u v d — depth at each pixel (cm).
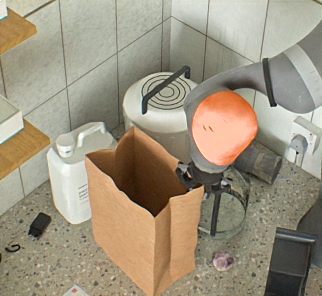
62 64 187.9
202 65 224.2
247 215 203.0
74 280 181.6
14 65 172.2
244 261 190.9
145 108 179.8
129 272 180.9
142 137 177.4
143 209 158.5
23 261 184.3
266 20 196.7
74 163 180.9
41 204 199.4
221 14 207.1
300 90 138.3
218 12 207.5
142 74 223.8
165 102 183.4
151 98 184.1
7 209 196.2
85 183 186.3
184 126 181.3
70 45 187.1
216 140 135.8
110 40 201.2
